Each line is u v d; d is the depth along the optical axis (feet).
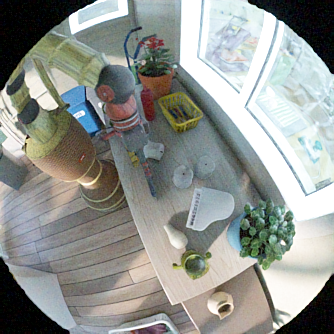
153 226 1.791
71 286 3.531
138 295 3.597
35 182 5.009
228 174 2.045
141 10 2.471
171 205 1.891
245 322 1.905
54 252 3.972
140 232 1.761
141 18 2.827
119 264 3.976
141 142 1.129
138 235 4.338
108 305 3.385
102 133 5.849
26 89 1.103
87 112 4.594
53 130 1.935
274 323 1.852
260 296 2.164
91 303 3.349
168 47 2.552
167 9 1.667
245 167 2.099
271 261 0.962
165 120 2.424
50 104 4.603
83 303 3.306
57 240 4.157
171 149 2.204
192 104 2.214
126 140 1.037
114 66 0.708
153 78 2.114
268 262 1.047
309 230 1.158
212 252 1.656
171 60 2.110
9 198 4.664
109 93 0.748
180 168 1.833
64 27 2.039
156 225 1.795
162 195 1.942
